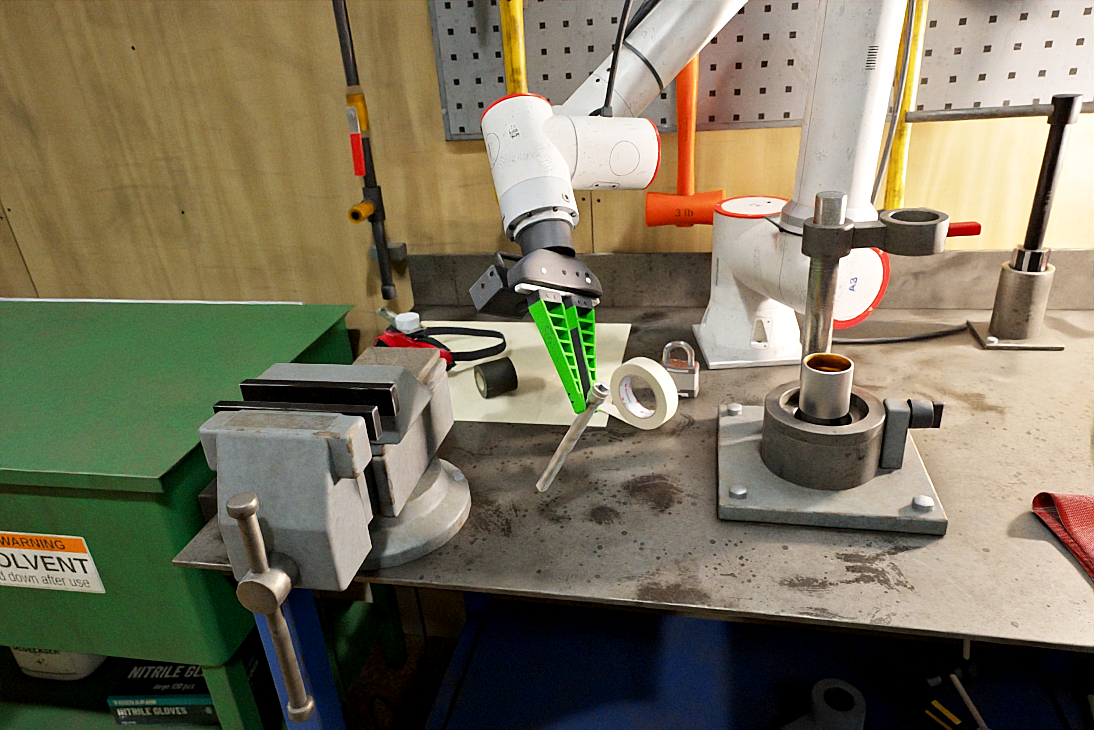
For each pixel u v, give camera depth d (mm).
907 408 810
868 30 845
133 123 1448
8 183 1562
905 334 1193
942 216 824
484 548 797
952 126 1178
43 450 1041
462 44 1247
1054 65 1102
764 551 764
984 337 1146
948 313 1253
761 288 1044
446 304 1449
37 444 1057
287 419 652
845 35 855
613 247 1367
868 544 763
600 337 1263
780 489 821
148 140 1458
